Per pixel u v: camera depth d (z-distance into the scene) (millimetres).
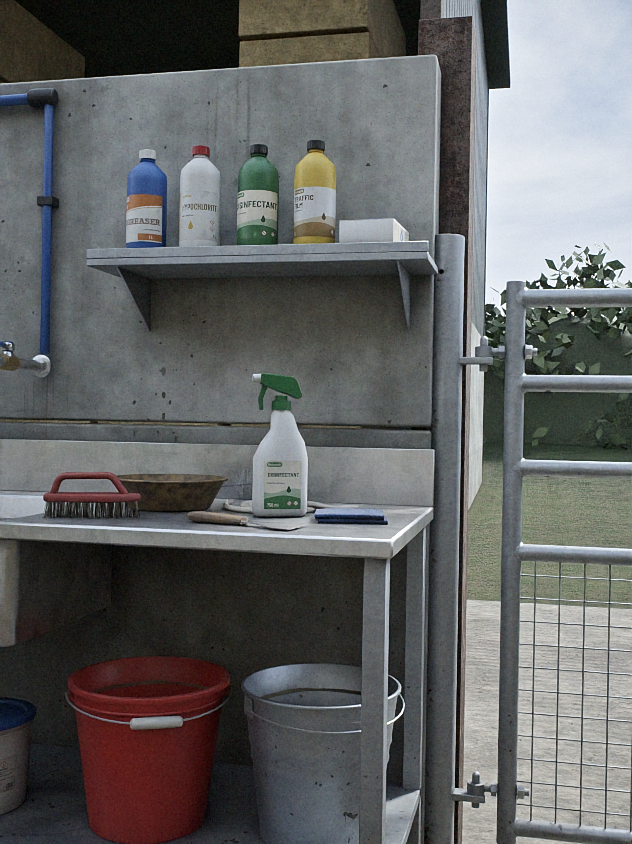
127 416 2186
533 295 2024
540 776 2762
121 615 2191
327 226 1941
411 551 1972
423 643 1989
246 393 2123
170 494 1781
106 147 2199
